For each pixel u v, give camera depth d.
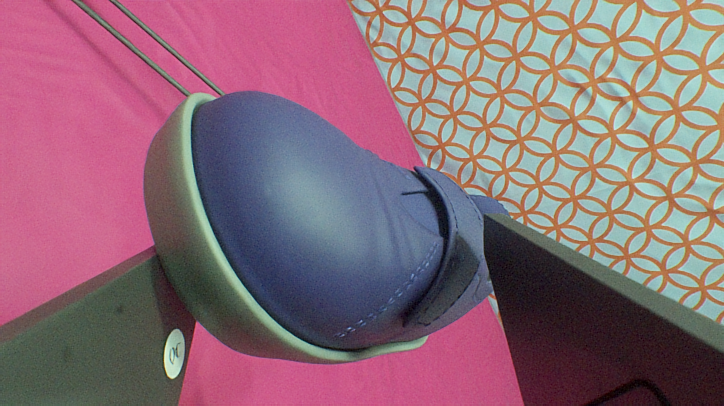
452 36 0.582
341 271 0.078
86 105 0.254
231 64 0.372
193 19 0.350
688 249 0.571
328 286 0.077
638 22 0.498
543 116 0.577
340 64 0.543
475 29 0.568
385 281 0.086
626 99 0.532
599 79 0.535
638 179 0.562
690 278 0.584
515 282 0.084
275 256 0.073
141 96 0.287
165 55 0.315
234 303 0.072
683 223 0.561
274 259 0.073
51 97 0.239
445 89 0.613
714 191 0.534
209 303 0.075
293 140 0.080
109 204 0.247
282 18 0.463
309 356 0.084
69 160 0.236
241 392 0.279
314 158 0.081
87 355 0.057
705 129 0.513
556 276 0.066
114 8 0.291
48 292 0.209
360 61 0.596
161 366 0.077
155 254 0.078
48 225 0.218
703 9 0.472
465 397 0.539
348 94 0.535
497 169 0.629
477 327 0.644
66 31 0.258
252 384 0.288
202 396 0.256
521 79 0.570
